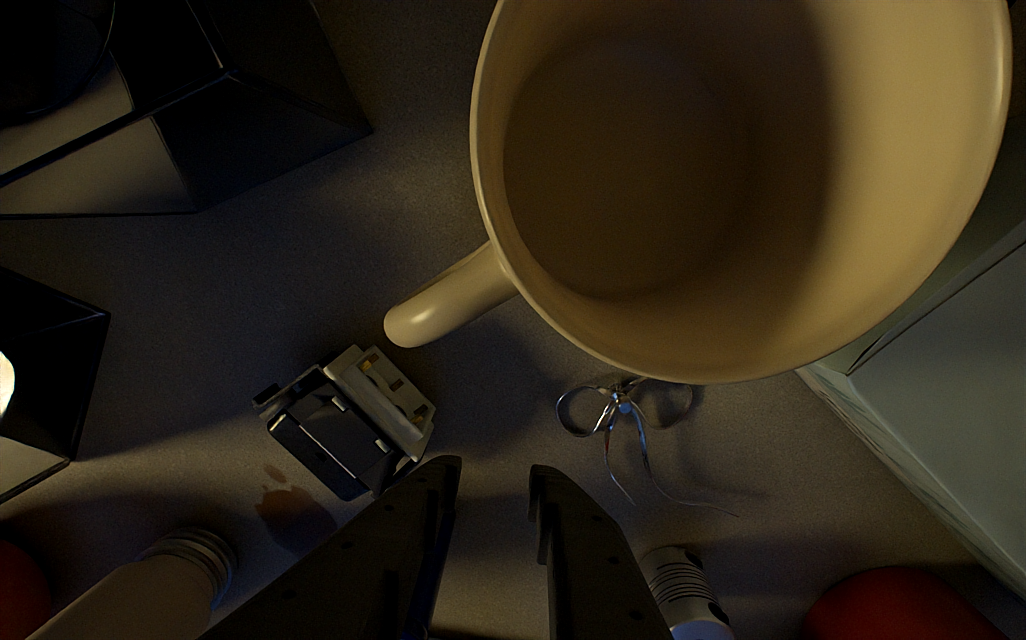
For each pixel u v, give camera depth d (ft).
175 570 0.582
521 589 0.703
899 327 0.415
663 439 0.633
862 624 0.634
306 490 0.657
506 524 0.671
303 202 0.548
